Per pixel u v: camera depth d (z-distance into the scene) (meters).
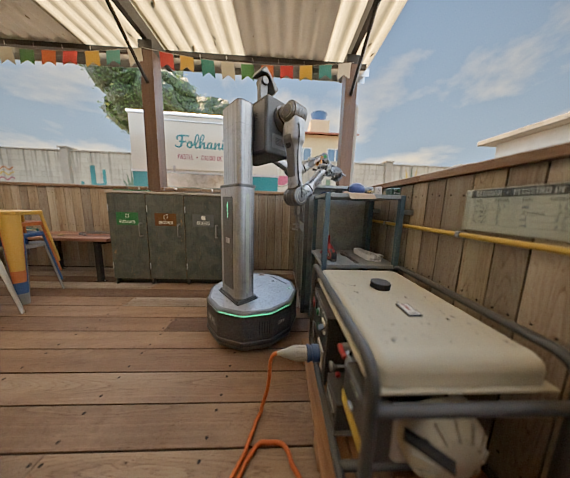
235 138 0.940
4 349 0.974
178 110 8.051
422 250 0.874
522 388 0.355
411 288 0.663
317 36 2.017
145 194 1.657
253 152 1.035
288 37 2.041
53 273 1.973
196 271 1.775
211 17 1.866
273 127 0.964
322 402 0.629
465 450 0.392
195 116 3.860
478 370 0.352
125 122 8.429
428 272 0.835
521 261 0.514
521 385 0.358
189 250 1.744
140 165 3.906
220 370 0.888
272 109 0.946
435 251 0.801
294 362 0.947
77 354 0.952
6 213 1.309
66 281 1.795
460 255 0.689
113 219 1.676
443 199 0.769
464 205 0.679
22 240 1.366
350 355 0.507
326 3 1.713
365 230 1.322
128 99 7.299
